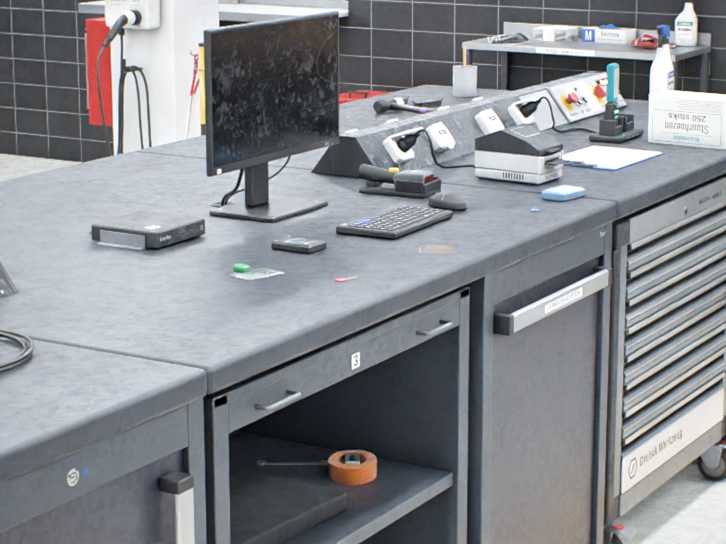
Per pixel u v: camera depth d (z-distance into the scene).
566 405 4.411
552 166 4.719
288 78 4.317
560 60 9.242
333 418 4.100
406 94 6.379
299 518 3.598
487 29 9.418
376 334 3.582
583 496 4.566
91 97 9.048
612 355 4.627
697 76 8.888
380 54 9.771
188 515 3.024
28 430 2.734
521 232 4.117
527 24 9.281
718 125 5.220
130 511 2.955
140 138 8.722
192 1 8.772
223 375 3.096
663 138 5.324
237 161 4.176
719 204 5.162
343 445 4.101
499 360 4.064
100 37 8.947
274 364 3.230
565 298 4.231
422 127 5.047
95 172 4.877
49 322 3.351
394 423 4.020
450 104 6.133
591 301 4.469
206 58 4.040
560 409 4.383
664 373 4.965
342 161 4.804
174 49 8.694
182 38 8.737
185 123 8.835
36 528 2.757
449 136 5.061
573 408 4.449
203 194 4.569
